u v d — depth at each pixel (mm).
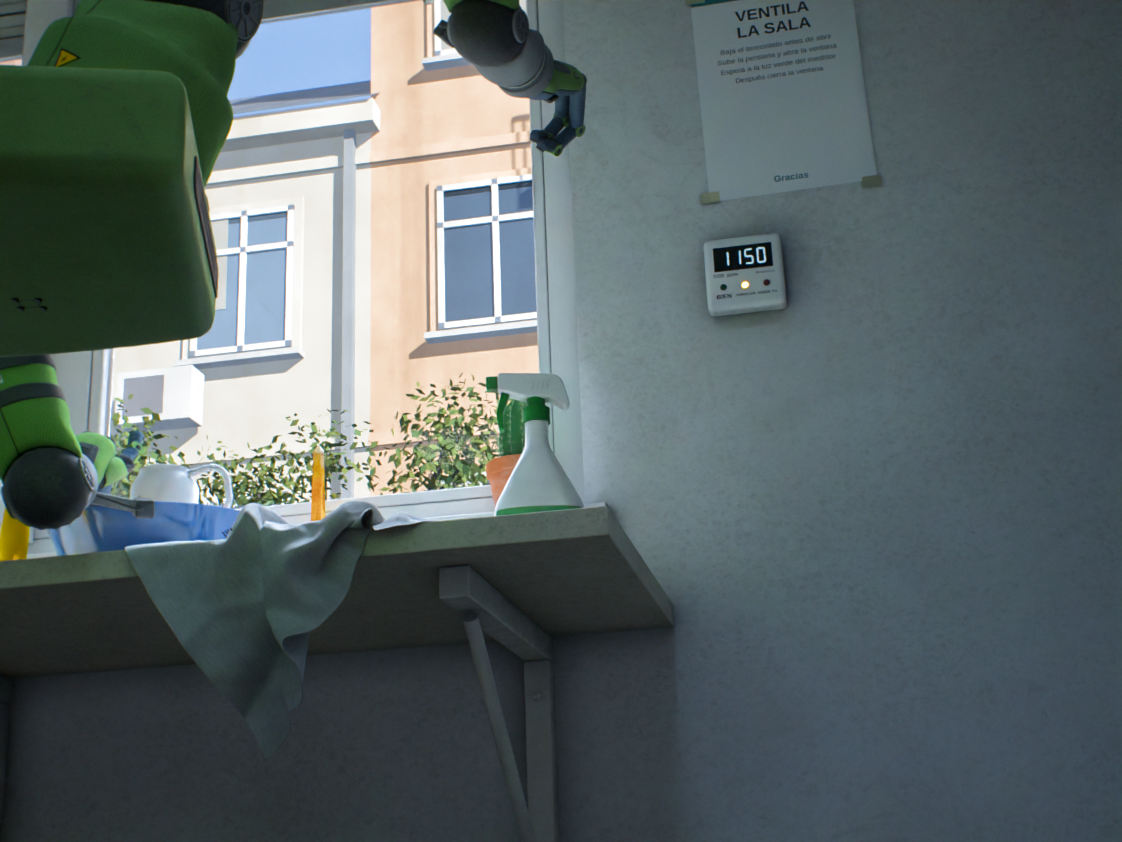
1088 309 1818
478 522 1398
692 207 1954
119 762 1867
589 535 1375
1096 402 1783
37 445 1430
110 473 1589
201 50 1129
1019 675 1705
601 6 2070
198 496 2011
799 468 1824
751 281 1880
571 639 1811
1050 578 1731
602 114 2019
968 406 1809
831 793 1703
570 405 2009
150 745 1866
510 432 1922
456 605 1478
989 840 1658
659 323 1913
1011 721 1692
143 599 1535
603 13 2066
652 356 1901
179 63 1102
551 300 2060
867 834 1683
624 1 2066
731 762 1734
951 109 1930
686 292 1919
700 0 2041
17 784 1882
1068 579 1727
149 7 1116
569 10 2077
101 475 1567
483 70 1580
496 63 1535
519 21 1520
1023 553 1745
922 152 1919
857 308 1872
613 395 1895
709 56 2013
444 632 1762
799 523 1803
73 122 929
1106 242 1840
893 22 1982
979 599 1739
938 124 1927
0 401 1420
